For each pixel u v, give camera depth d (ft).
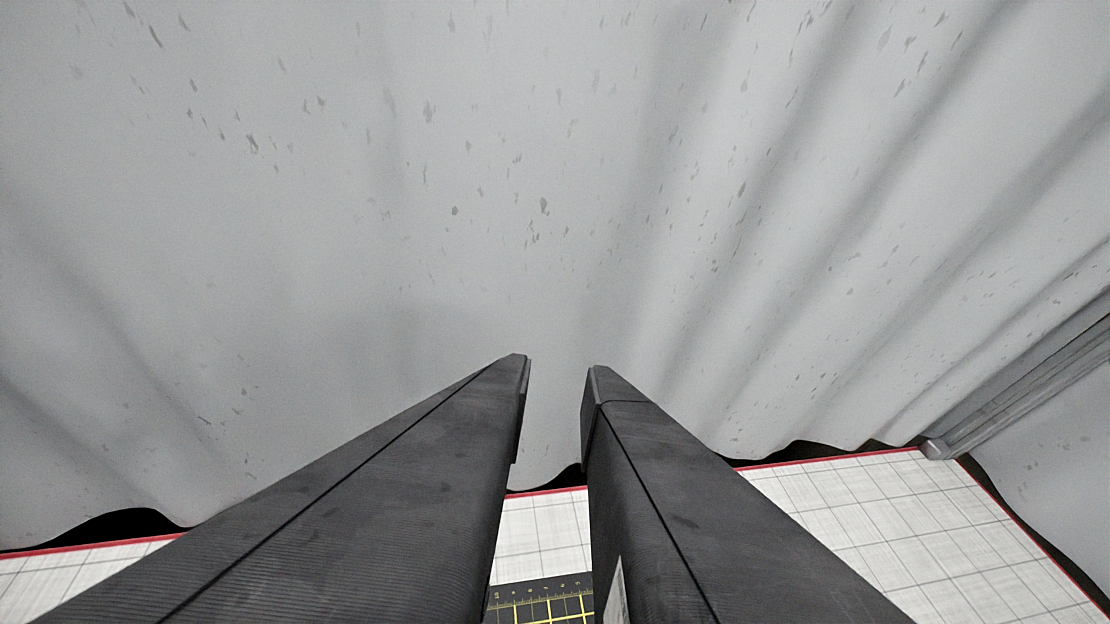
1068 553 1.288
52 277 0.590
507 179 0.610
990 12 0.566
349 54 0.468
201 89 0.444
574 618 0.988
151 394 0.773
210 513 1.045
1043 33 0.608
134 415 0.785
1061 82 0.641
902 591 1.146
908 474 1.446
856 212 0.782
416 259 0.693
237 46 0.419
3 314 0.586
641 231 0.734
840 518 1.286
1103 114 0.706
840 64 0.601
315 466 0.175
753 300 0.896
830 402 1.336
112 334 0.661
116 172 0.498
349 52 0.467
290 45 0.438
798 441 2.145
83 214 0.506
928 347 1.162
